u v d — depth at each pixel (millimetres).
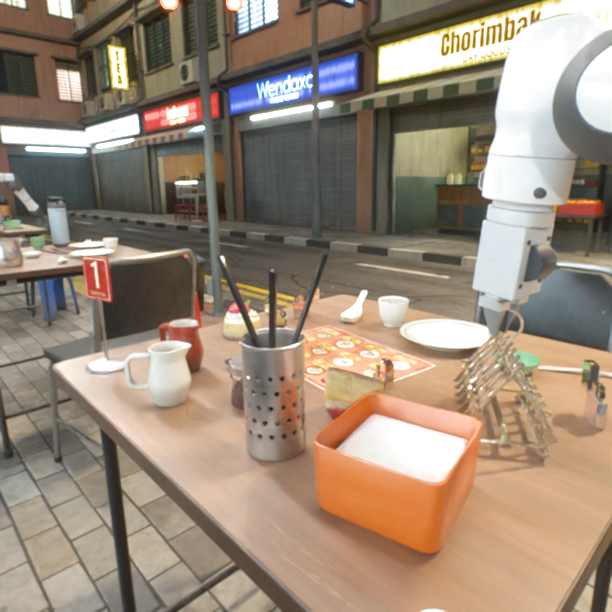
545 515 426
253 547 393
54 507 1556
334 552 386
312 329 984
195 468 504
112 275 1421
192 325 779
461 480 406
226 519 426
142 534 1428
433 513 367
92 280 764
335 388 576
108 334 1470
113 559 1333
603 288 1203
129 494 1615
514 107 460
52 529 1451
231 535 408
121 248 2329
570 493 456
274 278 430
